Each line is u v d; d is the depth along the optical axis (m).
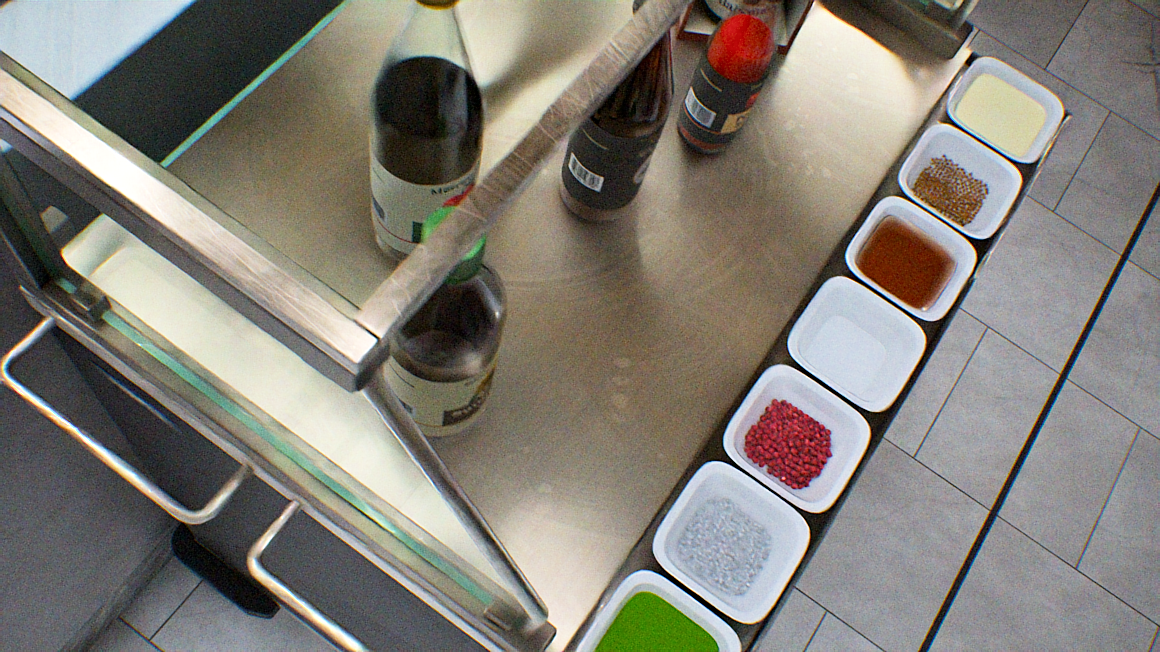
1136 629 1.661
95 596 1.306
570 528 0.699
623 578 0.704
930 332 0.821
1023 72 2.110
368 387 0.445
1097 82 2.130
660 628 0.677
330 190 0.775
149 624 1.439
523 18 0.868
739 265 0.803
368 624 0.954
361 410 0.710
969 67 0.940
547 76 0.848
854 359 0.795
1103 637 1.647
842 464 0.739
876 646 1.585
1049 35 2.163
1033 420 1.787
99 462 1.086
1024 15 2.176
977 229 0.846
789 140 0.859
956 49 0.908
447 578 0.648
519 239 0.783
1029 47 2.141
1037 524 1.709
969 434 1.757
